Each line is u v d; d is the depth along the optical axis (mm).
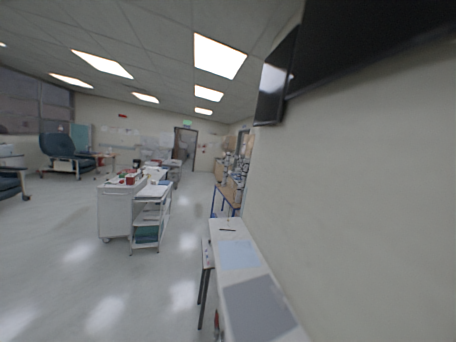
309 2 598
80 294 1186
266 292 635
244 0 789
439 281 254
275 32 978
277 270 708
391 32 314
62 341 904
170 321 1124
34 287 1163
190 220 2570
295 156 680
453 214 249
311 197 563
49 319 994
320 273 487
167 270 1554
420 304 271
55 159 3173
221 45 1194
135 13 998
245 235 1026
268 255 799
